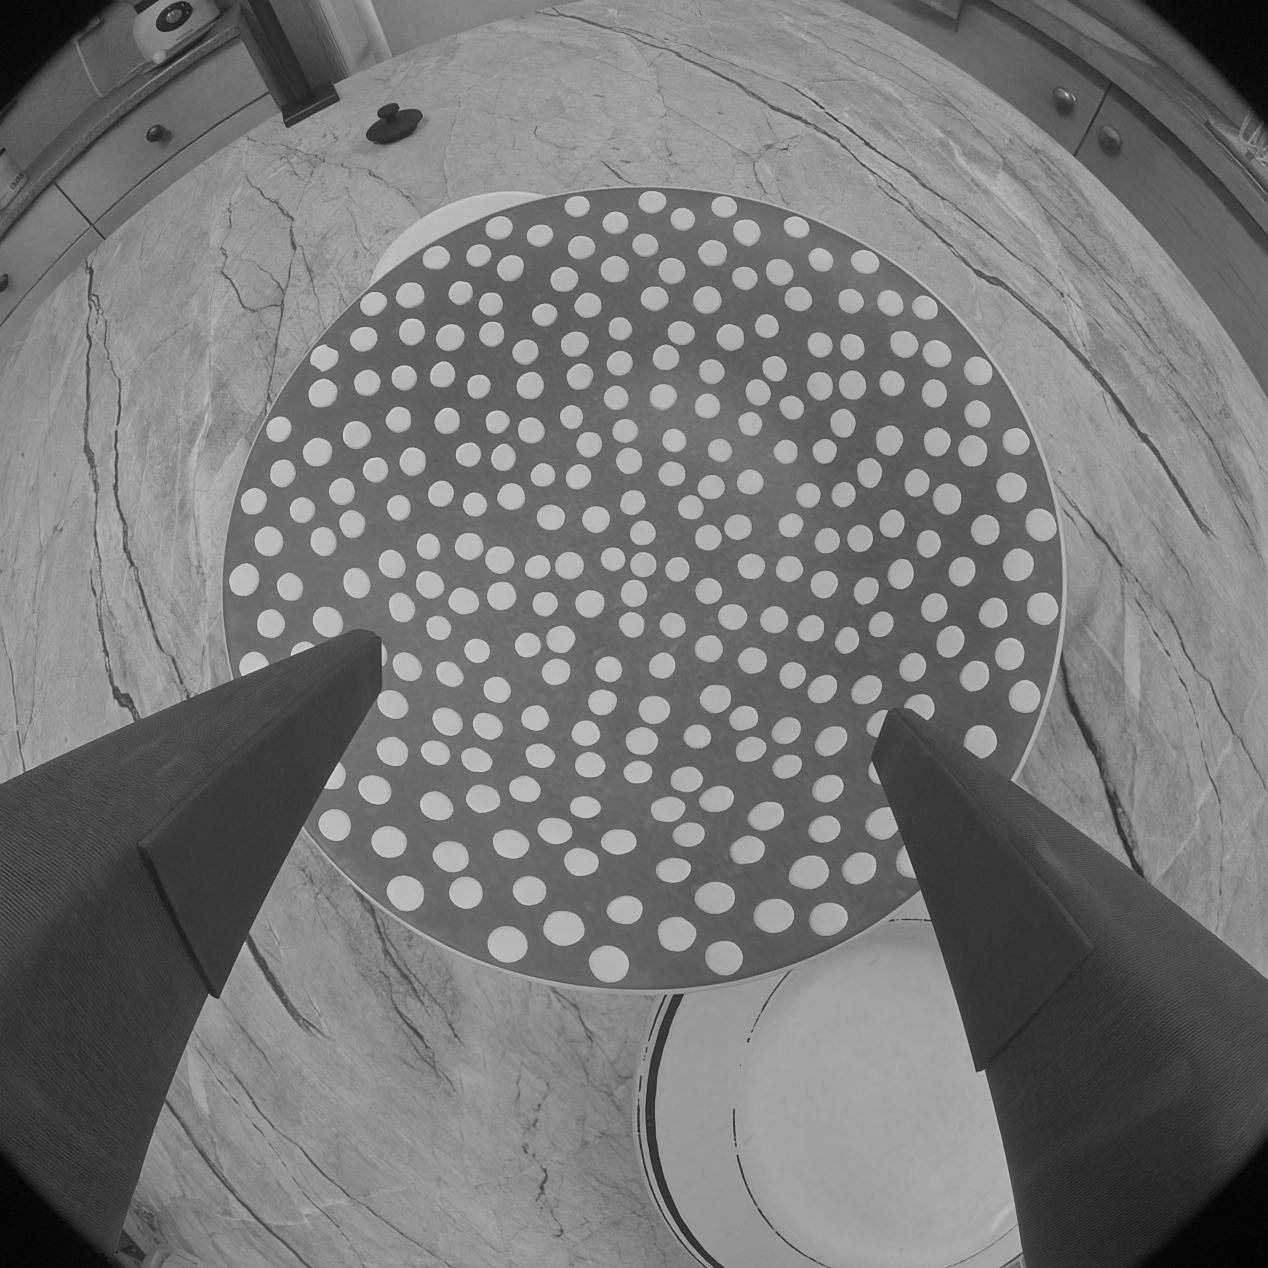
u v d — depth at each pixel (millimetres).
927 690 180
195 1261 168
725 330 224
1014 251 296
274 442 187
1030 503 168
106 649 277
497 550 240
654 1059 198
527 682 227
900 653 194
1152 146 325
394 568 217
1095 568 252
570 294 220
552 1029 228
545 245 207
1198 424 265
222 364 310
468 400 229
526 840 180
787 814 180
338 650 82
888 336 195
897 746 91
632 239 208
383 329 201
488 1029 229
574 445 247
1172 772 228
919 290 183
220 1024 230
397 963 236
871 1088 205
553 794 197
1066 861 53
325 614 193
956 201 306
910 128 327
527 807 191
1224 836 215
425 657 214
